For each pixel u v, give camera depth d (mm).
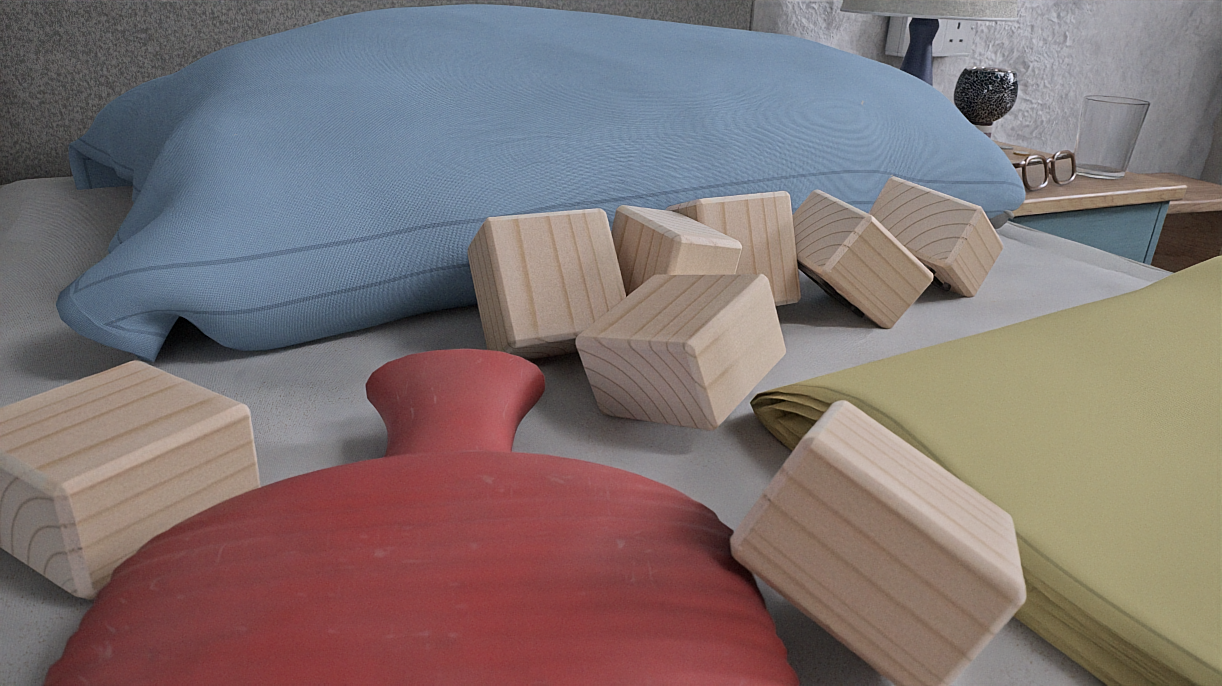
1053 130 1590
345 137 488
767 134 590
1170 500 325
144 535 285
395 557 240
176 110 555
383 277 466
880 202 582
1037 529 305
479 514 261
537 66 597
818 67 664
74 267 573
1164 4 1589
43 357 446
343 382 436
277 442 380
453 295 504
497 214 490
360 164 470
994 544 241
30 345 458
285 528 255
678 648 214
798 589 242
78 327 404
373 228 457
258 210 434
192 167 451
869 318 543
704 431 405
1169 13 1601
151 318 417
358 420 401
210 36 868
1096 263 694
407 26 648
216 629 217
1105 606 274
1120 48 1587
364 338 488
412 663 205
